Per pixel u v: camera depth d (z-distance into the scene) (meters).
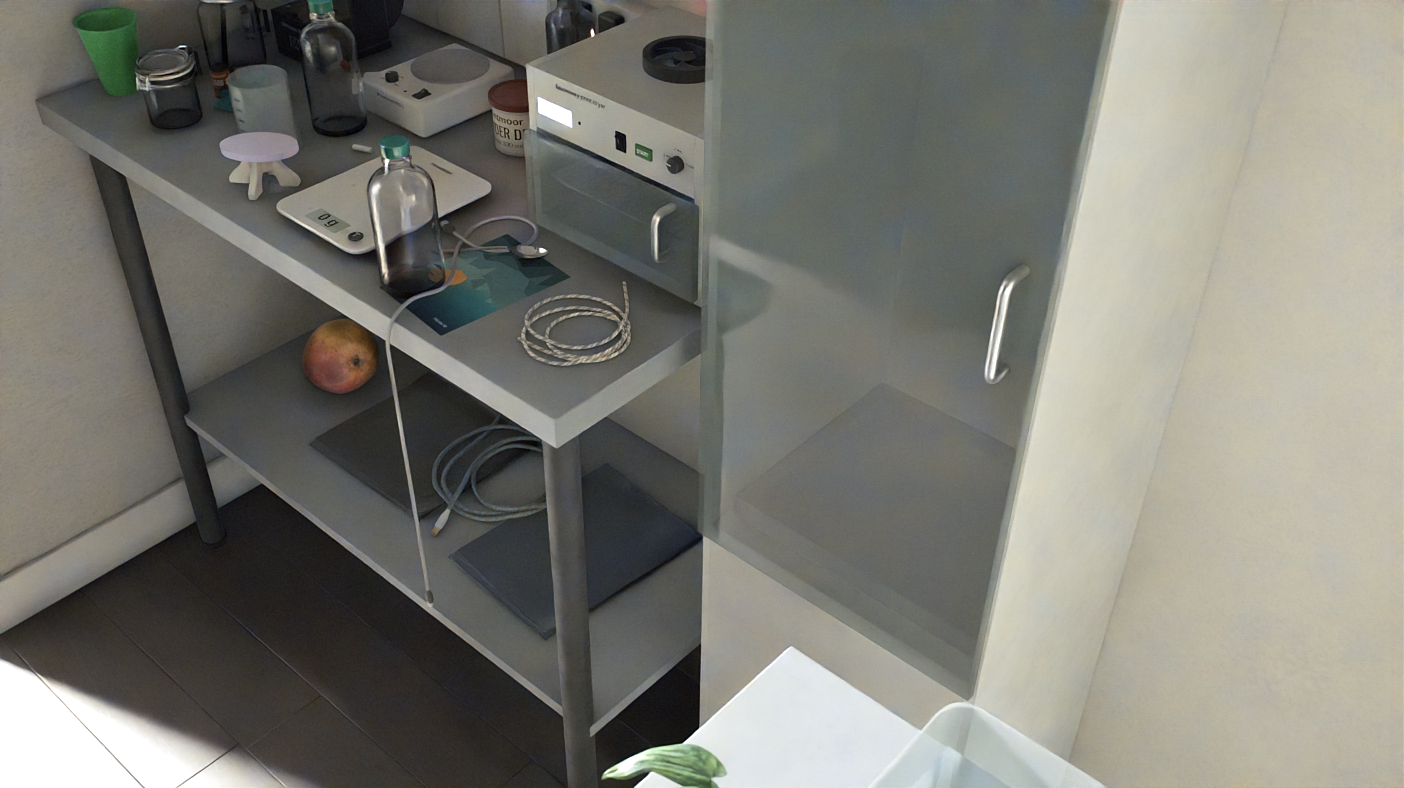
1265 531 1.516
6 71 1.881
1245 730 1.670
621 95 1.475
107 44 1.859
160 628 2.264
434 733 2.103
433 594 1.929
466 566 1.969
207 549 2.413
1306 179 1.300
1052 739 1.773
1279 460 1.462
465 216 1.673
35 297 2.056
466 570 1.962
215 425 2.219
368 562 1.993
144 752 2.066
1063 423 1.248
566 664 1.665
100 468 2.276
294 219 1.629
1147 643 1.713
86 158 2.025
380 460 2.147
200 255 2.250
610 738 2.102
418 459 2.151
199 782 2.026
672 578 1.962
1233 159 1.307
